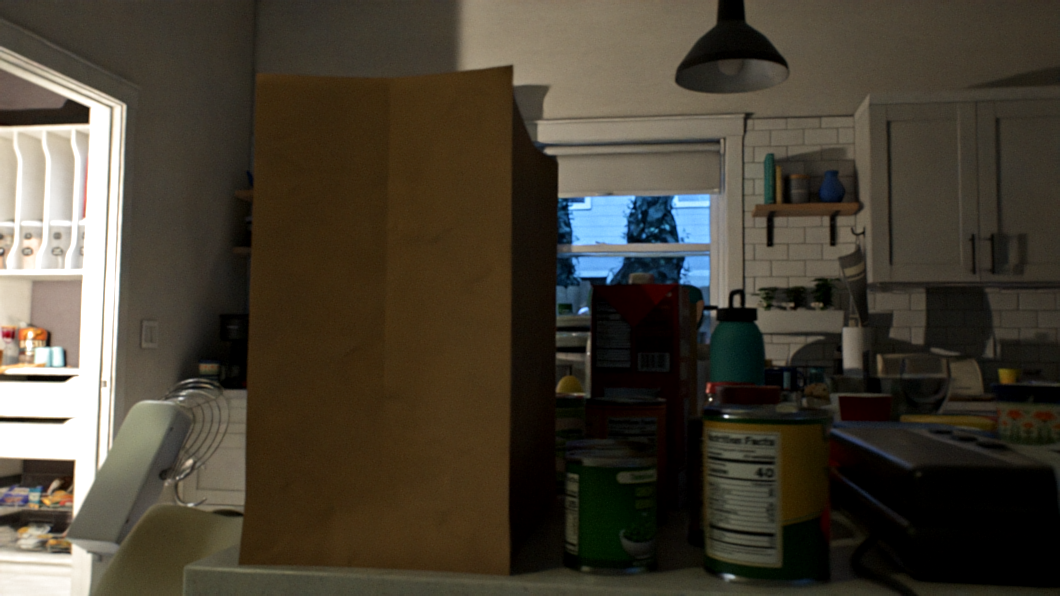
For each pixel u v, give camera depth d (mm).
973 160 3772
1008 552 603
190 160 4083
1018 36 4090
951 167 3792
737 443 612
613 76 4381
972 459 652
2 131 4505
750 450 607
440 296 657
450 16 4538
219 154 4341
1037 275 3701
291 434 658
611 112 4370
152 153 3788
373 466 659
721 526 618
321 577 626
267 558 647
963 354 4028
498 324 639
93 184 3570
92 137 3585
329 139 676
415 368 659
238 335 4104
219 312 4339
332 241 671
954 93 3785
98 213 3546
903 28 4174
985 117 3776
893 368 3816
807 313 4046
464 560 631
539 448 892
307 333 665
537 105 4433
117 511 2382
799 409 673
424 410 655
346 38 4621
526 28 4469
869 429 931
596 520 629
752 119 4251
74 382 4323
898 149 3831
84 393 3515
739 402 1034
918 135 3822
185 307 4040
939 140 3807
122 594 880
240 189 4548
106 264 3537
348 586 622
